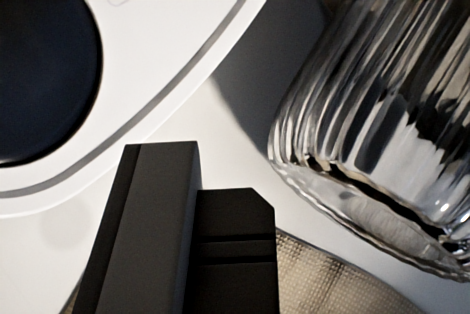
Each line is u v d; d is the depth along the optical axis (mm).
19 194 202
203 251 87
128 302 72
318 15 269
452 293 309
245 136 264
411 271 299
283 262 274
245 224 92
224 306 79
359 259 289
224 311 78
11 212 201
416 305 302
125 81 211
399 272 297
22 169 202
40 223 239
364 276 289
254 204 96
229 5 220
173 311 72
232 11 220
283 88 267
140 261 77
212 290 81
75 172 207
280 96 267
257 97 264
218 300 80
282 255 273
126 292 73
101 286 74
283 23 264
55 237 241
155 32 212
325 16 271
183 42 216
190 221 89
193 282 83
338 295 285
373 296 291
